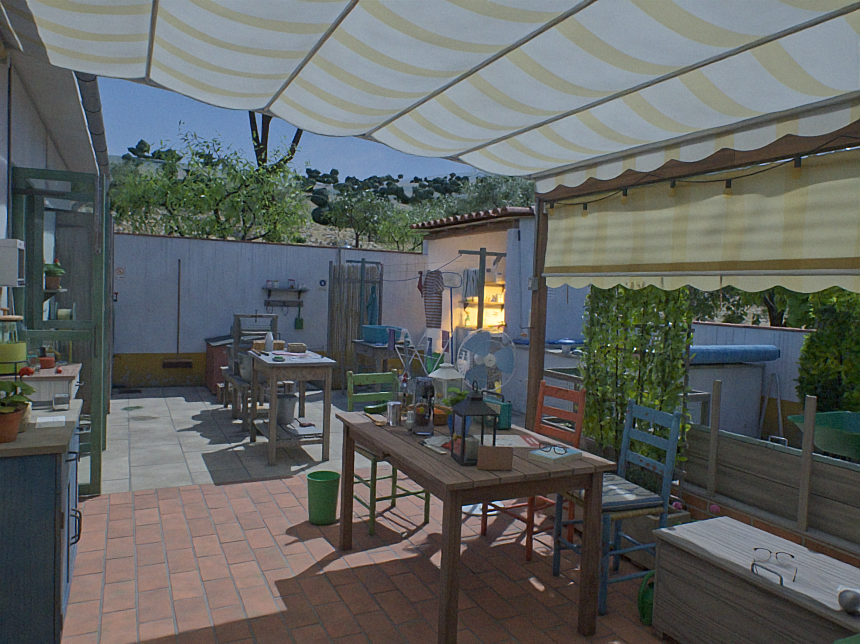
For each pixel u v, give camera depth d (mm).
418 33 2131
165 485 4271
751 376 6294
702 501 3212
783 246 2683
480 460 2360
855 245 2420
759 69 2139
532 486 2415
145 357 8108
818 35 1914
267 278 8756
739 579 2237
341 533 3325
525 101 2614
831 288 5661
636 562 3262
